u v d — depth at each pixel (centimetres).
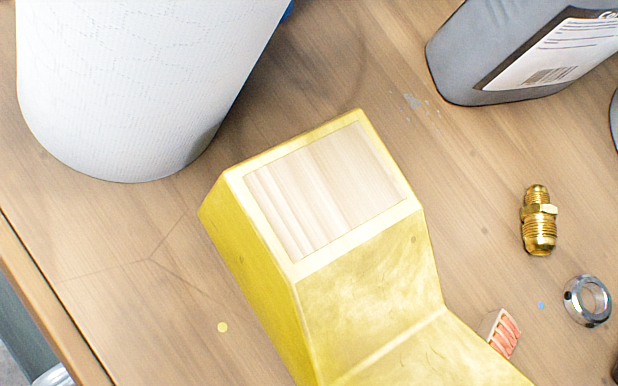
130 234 37.3
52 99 31.9
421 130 46.6
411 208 36.8
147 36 25.2
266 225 33.5
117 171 36.5
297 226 34.0
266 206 33.8
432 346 37.3
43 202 36.2
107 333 35.2
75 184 37.1
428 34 49.8
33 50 30.1
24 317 67.7
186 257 38.0
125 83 28.3
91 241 36.4
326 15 47.0
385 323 36.8
